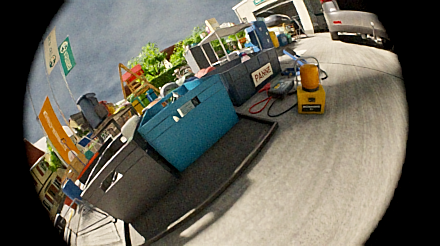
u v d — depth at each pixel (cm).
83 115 70.1
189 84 69.2
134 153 25.1
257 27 160.0
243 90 59.9
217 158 38.3
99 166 32.3
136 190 26.0
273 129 34.6
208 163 38.2
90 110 70.2
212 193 25.7
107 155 44.4
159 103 71.4
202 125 40.8
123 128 41.4
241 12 703.1
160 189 31.2
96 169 29.0
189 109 52.3
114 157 21.5
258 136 37.7
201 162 40.3
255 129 41.1
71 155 98.7
